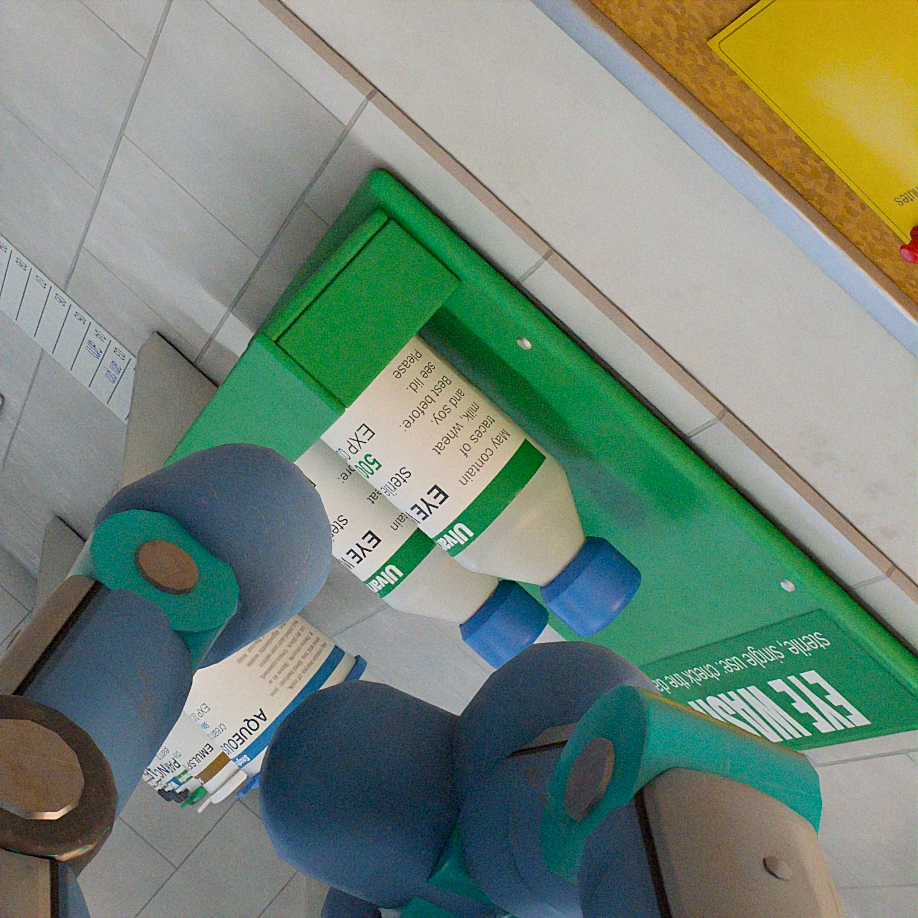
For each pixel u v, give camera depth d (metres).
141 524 0.179
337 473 1.092
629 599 0.980
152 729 0.167
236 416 1.012
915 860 1.139
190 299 1.248
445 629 1.403
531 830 0.157
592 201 0.849
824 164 0.698
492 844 0.164
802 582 0.937
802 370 0.836
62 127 1.174
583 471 1.009
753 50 0.673
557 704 0.168
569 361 0.932
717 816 0.139
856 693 0.986
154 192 1.154
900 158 0.663
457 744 0.174
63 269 1.372
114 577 0.173
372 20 0.858
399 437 0.962
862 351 0.794
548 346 0.933
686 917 0.130
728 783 0.143
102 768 0.156
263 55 0.934
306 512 0.190
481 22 0.801
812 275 0.778
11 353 1.627
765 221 0.772
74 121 1.154
